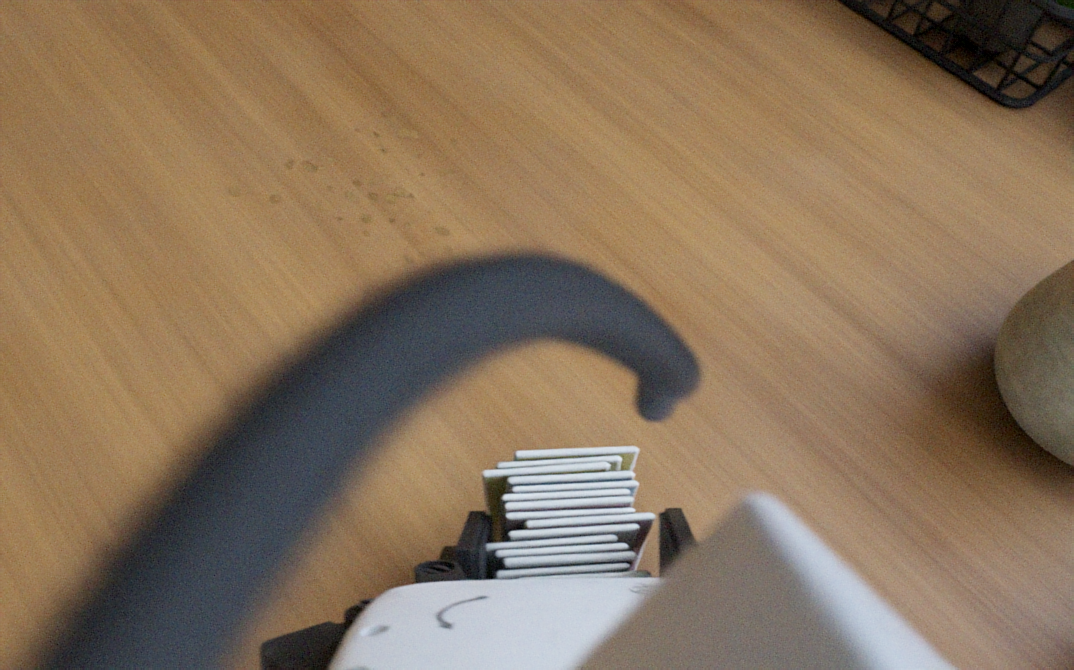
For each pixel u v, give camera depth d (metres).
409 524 0.323
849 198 0.433
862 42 0.506
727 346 0.378
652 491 0.337
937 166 0.450
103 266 0.380
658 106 0.463
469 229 0.406
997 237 0.425
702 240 0.411
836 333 0.385
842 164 0.447
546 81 0.468
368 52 0.472
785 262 0.407
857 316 0.392
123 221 0.395
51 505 0.318
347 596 0.306
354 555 0.315
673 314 0.385
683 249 0.407
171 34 0.470
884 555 0.328
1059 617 0.319
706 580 0.056
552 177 0.428
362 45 0.475
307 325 0.370
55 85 0.442
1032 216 0.434
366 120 0.442
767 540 0.054
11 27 0.465
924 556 0.329
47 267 0.378
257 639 0.296
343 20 0.486
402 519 0.324
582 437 0.348
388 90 0.456
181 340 0.361
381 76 0.462
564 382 0.362
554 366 0.366
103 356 0.355
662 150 0.444
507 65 0.474
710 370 0.370
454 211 0.411
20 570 0.304
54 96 0.438
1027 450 0.358
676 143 0.448
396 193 0.415
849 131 0.461
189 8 0.484
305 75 0.459
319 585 0.308
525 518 0.260
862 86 0.483
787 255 0.409
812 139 0.456
